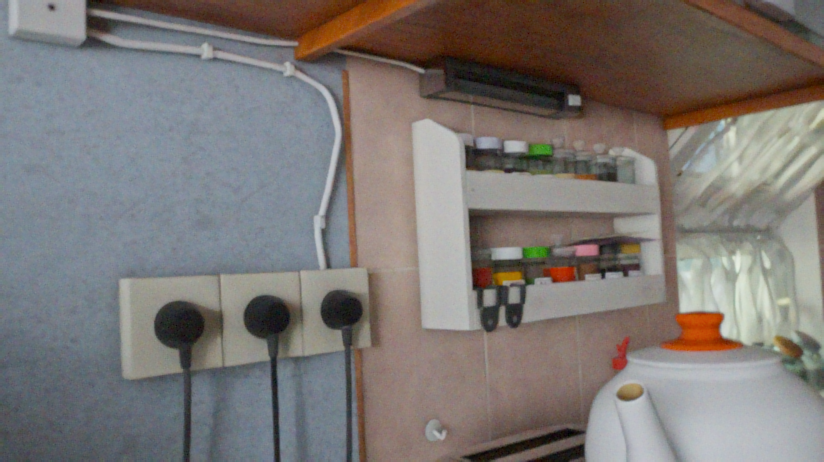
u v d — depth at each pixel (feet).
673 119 3.920
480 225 2.894
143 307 1.870
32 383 1.744
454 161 2.494
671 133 4.158
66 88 1.852
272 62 2.260
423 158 2.622
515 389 2.965
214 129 2.133
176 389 1.994
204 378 2.053
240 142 2.189
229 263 2.134
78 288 1.837
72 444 1.796
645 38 2.523
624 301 3.112
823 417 1.233
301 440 2.255
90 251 1.864
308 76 2.342
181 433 1.993
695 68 2.962
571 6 2.172
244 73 2.216
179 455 1.984
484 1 2.099
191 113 2.087
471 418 2.777
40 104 1.805
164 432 1.961
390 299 2.546
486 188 2.556
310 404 2.288
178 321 1.844
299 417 2.257
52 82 1.829
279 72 2.302
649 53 2.714
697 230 4.994
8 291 1.724
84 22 1.813
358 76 2.523
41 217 1.788
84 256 1.853
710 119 3.753
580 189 2.949
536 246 3.128
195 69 2.105
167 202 2.018
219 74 2.157
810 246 5.600
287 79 2.321
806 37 3.365
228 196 2.148
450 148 2.510
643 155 3.445
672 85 3.247
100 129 1.905
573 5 2.164
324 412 2.322
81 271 1.845
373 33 2.340
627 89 3.289
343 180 2.445
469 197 2.492
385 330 2.520
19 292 1.741
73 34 1.792
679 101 3.595
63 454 1.779
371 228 2.512
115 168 1.925
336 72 2.458
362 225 2.486
